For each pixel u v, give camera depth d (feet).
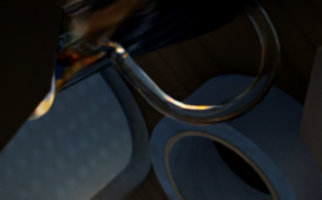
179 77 1.340
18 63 0.190
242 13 1.122
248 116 1.105
